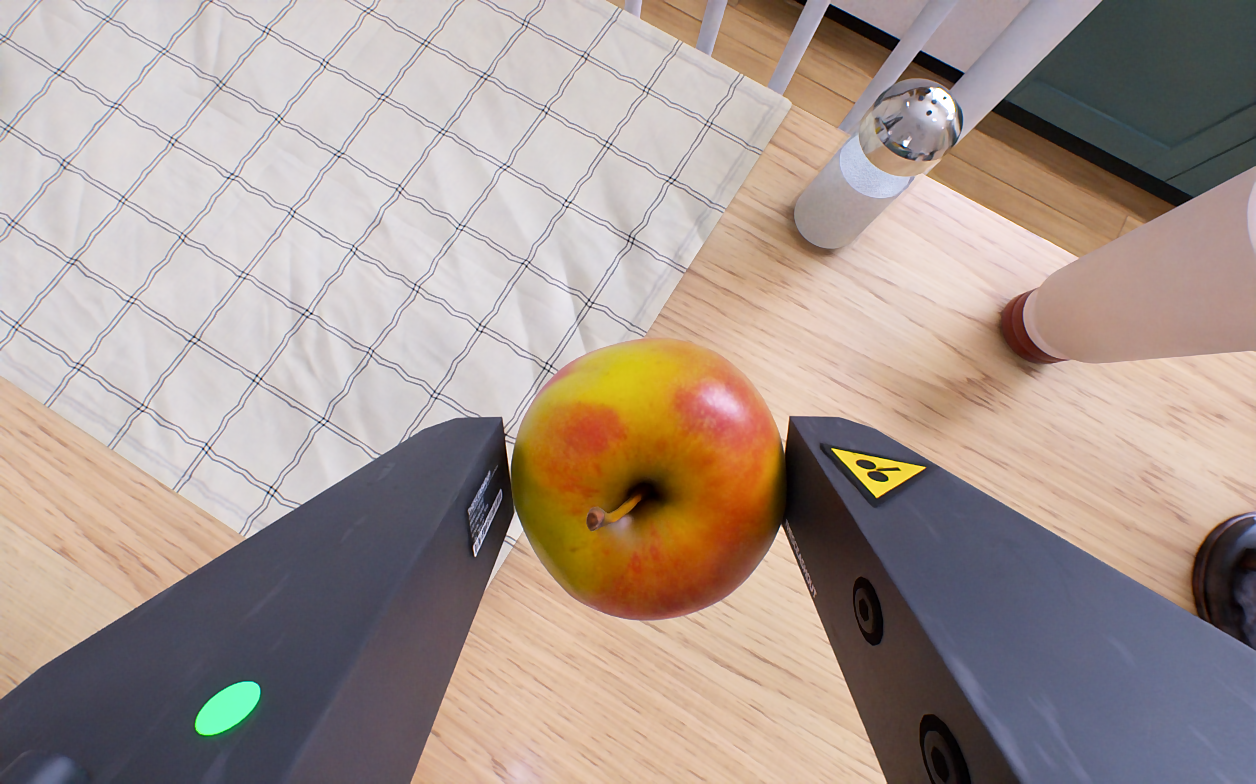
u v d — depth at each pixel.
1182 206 0.167
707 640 0.221
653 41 0.270
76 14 0.267
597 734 0.214
